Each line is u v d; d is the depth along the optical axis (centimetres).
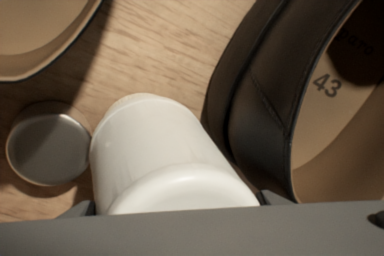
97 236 9.2
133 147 16.0
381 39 22.5
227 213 9.9
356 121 22.9
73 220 9.9
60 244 8.9
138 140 16.4
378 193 19.1
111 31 21.7
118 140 17.3
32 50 18.0
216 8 22.6
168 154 14.8
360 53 22.5
